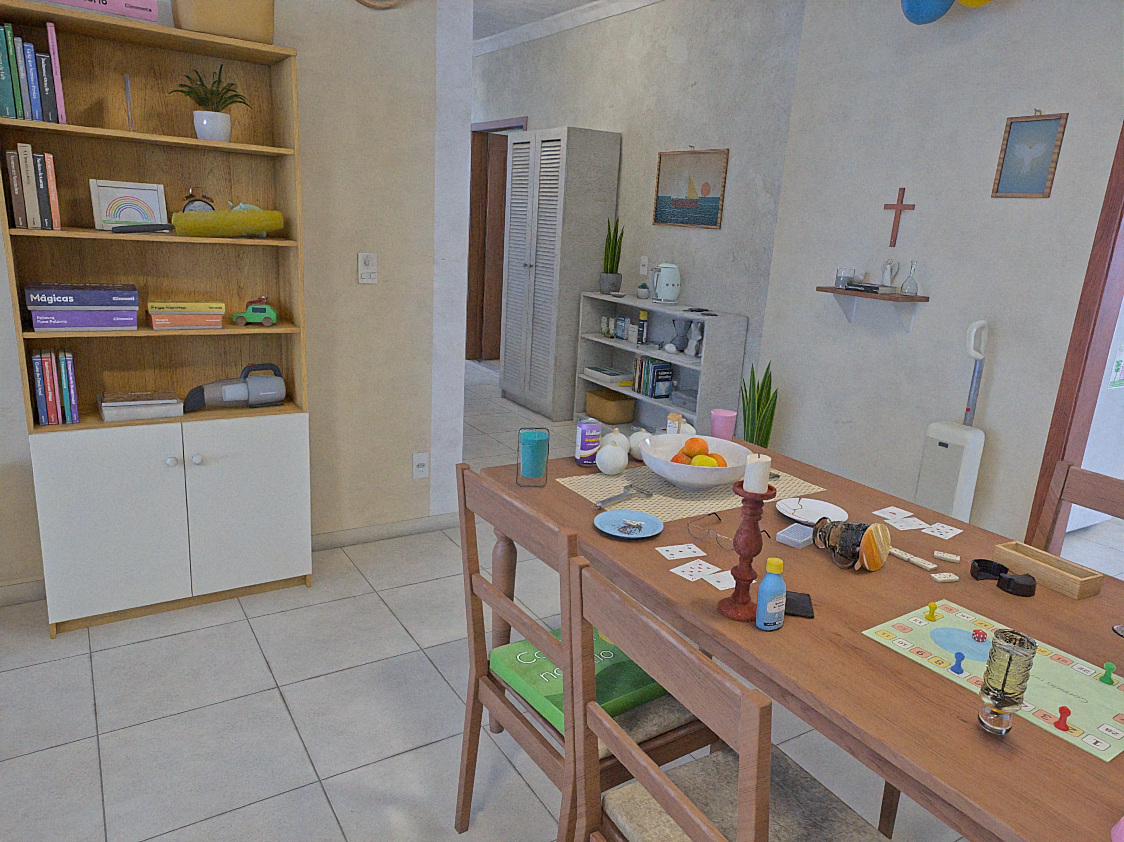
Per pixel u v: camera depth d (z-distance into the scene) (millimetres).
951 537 1783
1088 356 3003
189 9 2369
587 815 1336
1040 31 3057
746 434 4145
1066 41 2986
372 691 2363
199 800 1915
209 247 2769
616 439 2141
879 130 3653
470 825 1880
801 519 1815
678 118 4786
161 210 2569
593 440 2090
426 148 3109
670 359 4551
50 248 2535
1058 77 3016
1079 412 3076
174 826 1837
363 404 3228
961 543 1752
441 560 3256
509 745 2162
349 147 2955
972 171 3309
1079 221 2991
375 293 3141
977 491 3403
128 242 2640
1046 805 963
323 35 2819
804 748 2231
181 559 2682
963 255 3367
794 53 4023
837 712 1115
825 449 4059
